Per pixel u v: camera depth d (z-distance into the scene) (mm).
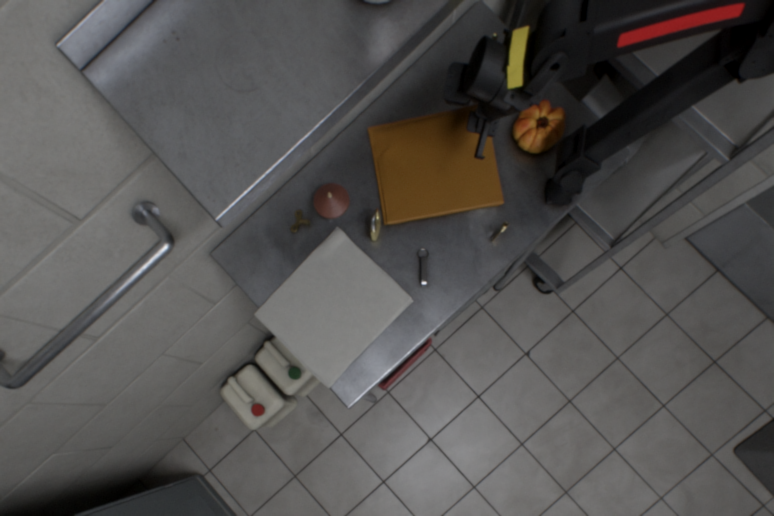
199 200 429
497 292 1642
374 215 731
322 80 425
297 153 435
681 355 1594
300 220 801
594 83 1125
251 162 427
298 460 1664
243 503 1671
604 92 1058
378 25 424
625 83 1120
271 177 436
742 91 731
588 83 1126
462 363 1640
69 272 634
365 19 425
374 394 1655
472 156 786
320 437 1662
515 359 1629
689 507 1575
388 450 1645
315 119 424
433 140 790
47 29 401
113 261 677
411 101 807
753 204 1325
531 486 1610
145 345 939
